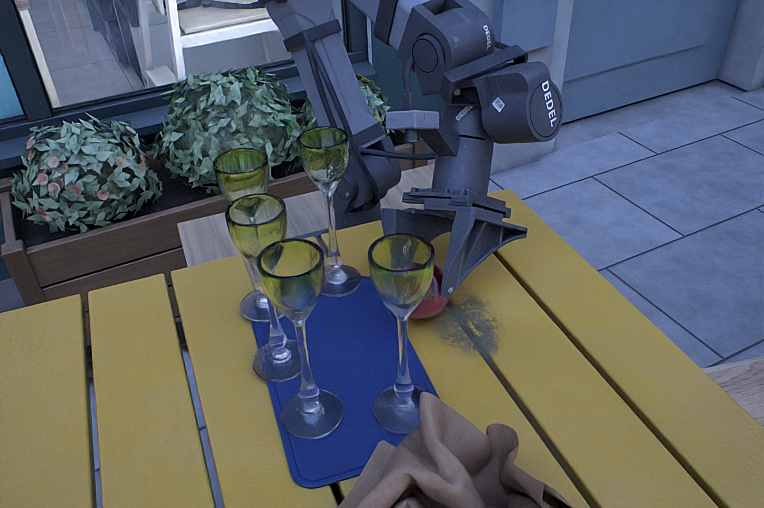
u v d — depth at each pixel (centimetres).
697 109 264.2
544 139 62.3
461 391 59.0
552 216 208.1
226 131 145.9
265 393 59.5
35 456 54.9
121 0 258.8
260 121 144.0
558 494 46.5
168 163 147.7
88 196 137.9
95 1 309.2
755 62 269.7
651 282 181.7
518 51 63.8
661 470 52.1
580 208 211.2
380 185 83.6
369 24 181.8
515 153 228.8
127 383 61.0
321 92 77.6
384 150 83.6
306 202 102.0
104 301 70.2
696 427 55.3
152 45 256.3
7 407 59.1
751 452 53.2
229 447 55.0
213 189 151.1
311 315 67.2
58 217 135.0
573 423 55.9
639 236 198.5
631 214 207.7
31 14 386.8
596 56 246.4
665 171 227.5
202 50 266.0
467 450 49.0
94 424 148.7
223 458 54.2
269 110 144.5
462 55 63.6
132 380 61.2
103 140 139.1
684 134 248.1
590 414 56.6
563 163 233.8
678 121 256.5
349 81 80.4
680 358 61.4
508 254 74.6
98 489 135.5
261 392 59.6
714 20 265.7
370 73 185.7
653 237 197.9
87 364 64.3
